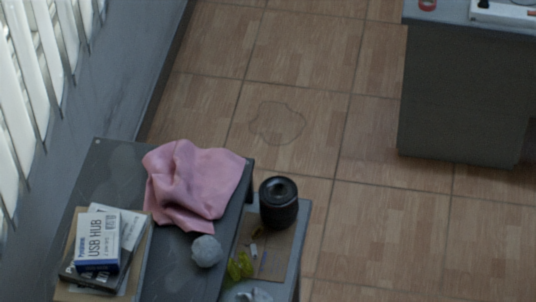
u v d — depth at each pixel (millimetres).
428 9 2729
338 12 3846
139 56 3258
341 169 3341
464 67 2964
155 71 3479
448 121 3162
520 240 3126
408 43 2937
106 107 2986
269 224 2241
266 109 3527
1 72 2003
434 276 3052
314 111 3514
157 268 2046
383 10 3847
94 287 1955
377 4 3871
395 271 3070
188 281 2023
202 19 3844
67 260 1980
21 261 2449
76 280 1956
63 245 2089
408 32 2902
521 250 3101
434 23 2719
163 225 2117
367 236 3160
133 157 2242
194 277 2029
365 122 3473
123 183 2194
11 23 2009
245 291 2170
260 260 2216
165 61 3573
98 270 1955
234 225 2111
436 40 2904
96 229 1992
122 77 3105
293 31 3783
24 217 2436
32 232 2503
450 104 3100
